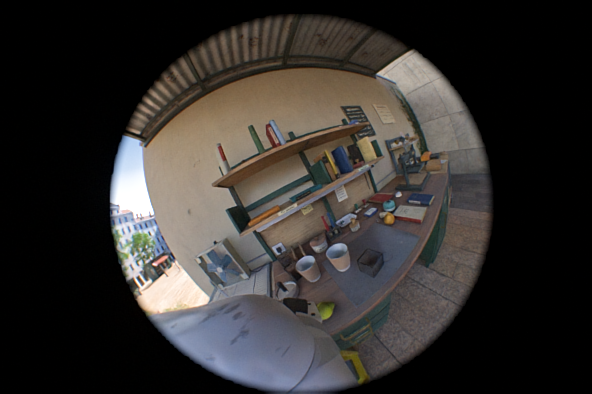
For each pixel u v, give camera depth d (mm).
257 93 694
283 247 826
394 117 1164
